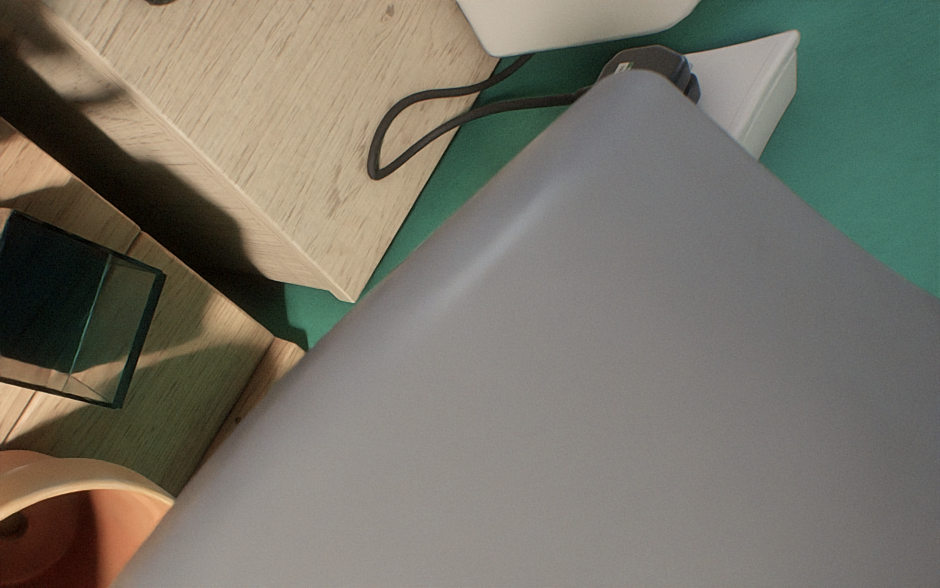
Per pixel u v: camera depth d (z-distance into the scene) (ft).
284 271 1.551
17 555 1.241
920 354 0.170
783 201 0.177
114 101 1.140
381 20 1.263
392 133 1.360
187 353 1.405
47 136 1.563
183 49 1.032
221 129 1.114
